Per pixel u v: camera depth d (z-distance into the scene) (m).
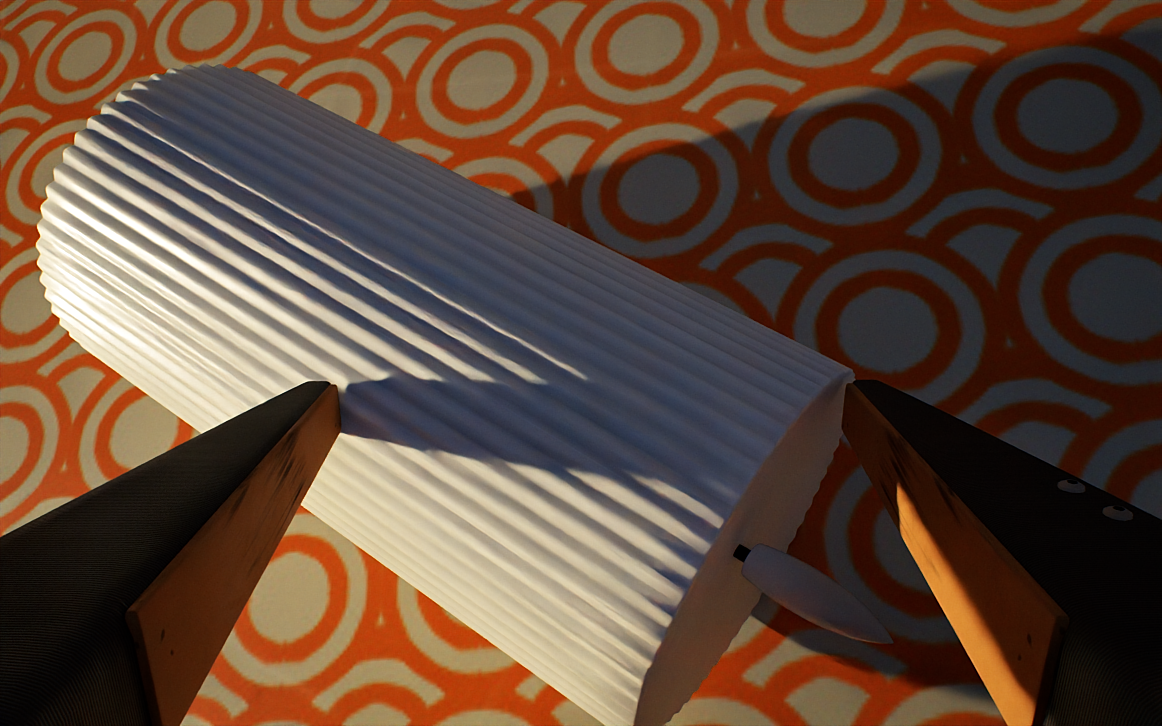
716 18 0.248
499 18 0.269
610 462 0.130
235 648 0.214
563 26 0.261
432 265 0.151
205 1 0.306
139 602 0.084
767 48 0.240
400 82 0.269
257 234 0.161
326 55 0.281
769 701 0.180
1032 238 0.202
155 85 0.187
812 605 0.146
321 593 0.214
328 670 0.206
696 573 0.123
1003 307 0.198
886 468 0.125
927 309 0.202
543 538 0.133
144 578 0.088
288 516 0.123
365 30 0.281
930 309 0.202
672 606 0.124
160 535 0.095
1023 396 0.190
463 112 0.258
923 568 0.111
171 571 0.089
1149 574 0.085
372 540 0.157
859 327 0.205
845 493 0.192
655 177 0.234
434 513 0.142
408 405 0.144
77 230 0.177
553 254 0.154
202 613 0.096
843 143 0.223
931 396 0.195
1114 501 0.100
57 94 0.308
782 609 0.186
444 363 0.143
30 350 0.267
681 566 0.124
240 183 0.167
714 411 0.131
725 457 0.126
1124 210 0.199
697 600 0.148
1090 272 0.196
